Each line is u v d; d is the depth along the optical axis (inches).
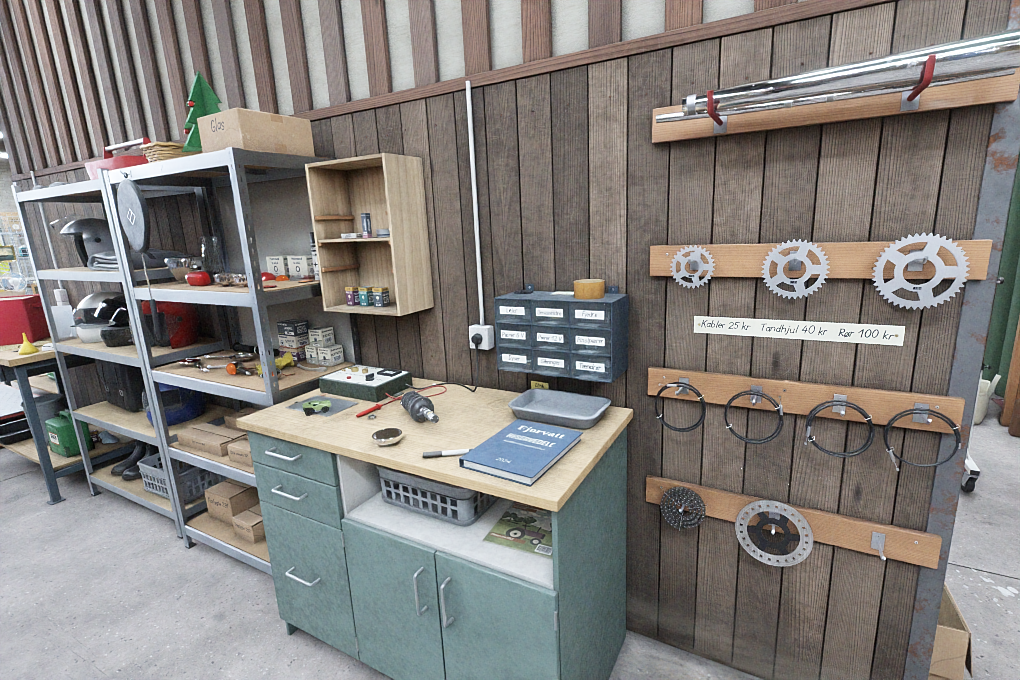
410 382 76.88
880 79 40.79
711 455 61.52
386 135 75.02
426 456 53.09
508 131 65.33
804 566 58.96
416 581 55.02
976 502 101.12
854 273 49.58
